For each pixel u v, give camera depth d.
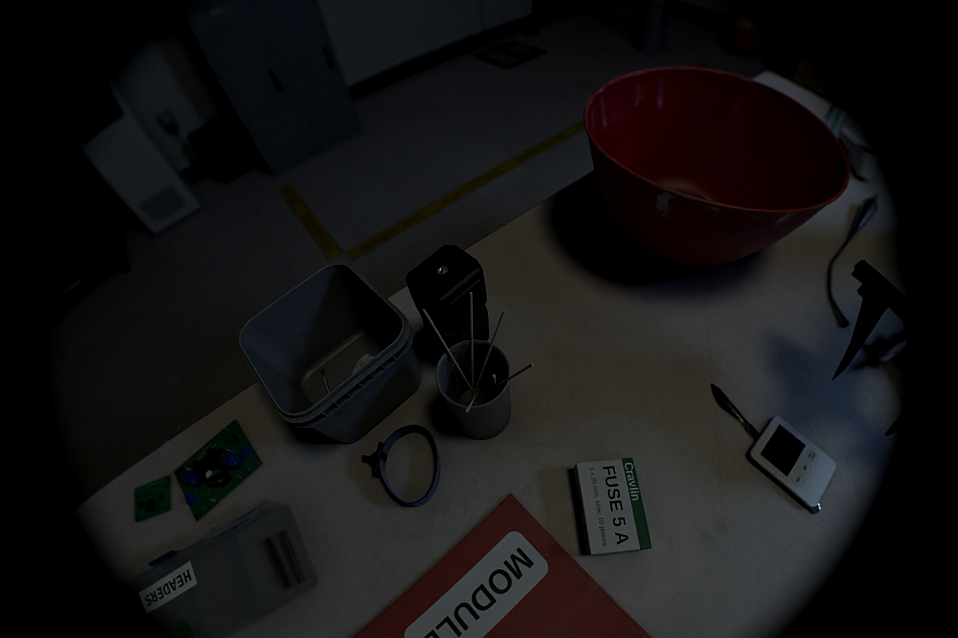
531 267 0.490
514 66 2.553
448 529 0.336
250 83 1.740
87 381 1.502
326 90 1.990
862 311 0.270
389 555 0.329
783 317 0.408
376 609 0.306
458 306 0.327
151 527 0.359
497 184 1.851
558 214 0.536
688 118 0.488
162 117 1.886
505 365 0.318
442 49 2.668
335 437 0.363
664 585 0.290
